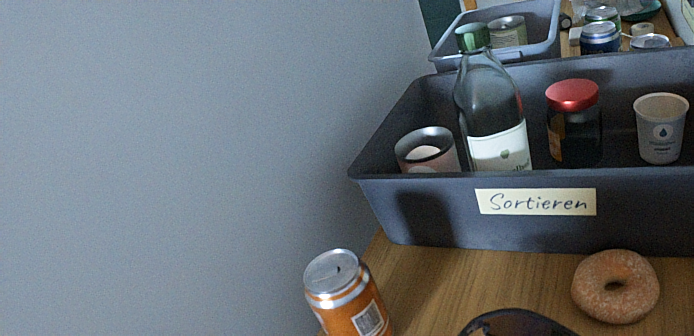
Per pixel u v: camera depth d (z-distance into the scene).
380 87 0.830
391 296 0.502
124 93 0.400
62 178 0.349
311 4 0.651
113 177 0.391
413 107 0.669
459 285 0.479
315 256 0.654
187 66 0.463
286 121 0.602
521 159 0.459
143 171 0.419
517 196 0.431
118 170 0.395
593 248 0.431
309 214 0.643
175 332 0.444
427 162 0.508
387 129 0.598
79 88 0.362
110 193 0.388
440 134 0.559
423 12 2.365
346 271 0.396
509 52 0.650
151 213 0.425
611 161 0.544
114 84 0.391
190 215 0.466
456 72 0.669
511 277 0.461
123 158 0.400
